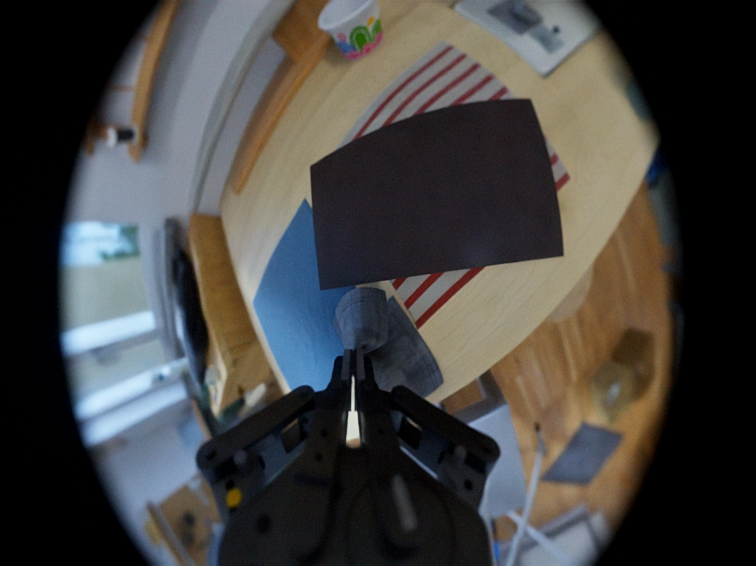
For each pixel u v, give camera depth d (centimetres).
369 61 14.6
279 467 5.0
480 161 10.9
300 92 19.3
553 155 8.8
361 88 15.6
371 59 14.4
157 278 37.0
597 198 7.0
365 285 18.5
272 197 23.4
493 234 11.4
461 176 11.8
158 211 19.9
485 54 9.3
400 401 7.1
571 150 7.6
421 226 13.7
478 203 11.5
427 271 13.9
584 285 24.2
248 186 26.4
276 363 27.7
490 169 10.7
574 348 52.2
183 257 26.0
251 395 87.9
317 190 17.4
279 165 22.2
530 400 65.6
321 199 17.3
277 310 25.2
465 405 82.7
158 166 14.9
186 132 16.6
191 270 27.4
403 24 11.8
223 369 23.7
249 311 29.8
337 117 17.4
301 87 19.1
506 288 12.8
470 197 11.7
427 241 13.6
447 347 15.7
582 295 24.7
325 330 21.4
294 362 25.1
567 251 9.6
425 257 13.9
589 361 46.7
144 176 12.9
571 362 53.2
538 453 55.3
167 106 10.1
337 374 9.5
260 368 47.6
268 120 20.9
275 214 23.3
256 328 29.3
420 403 7.0
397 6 11.3
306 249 21.2
